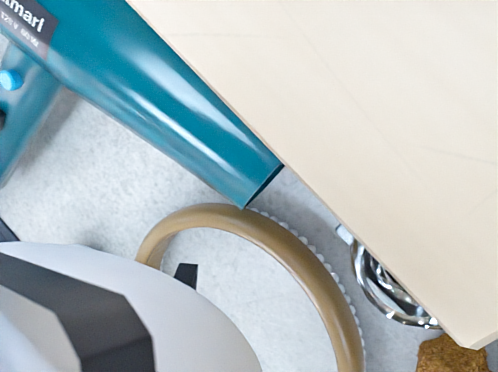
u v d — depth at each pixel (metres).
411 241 0.089
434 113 0.081
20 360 0.054
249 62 0.095
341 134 0.090
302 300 0.293
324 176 0.094
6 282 0.051
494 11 0.073
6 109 0.305
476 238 0.083
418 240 0.088
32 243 0.083
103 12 0.217
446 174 0.083
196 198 0.312
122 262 0.081
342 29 0.085
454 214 0.084
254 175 0.220
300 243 0.267
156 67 0.218
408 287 0.091
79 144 0.352
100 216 0.360
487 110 0.077
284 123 0.095
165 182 0.321
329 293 0.257
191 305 0.078
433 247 0.087
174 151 0.232
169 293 0.077
